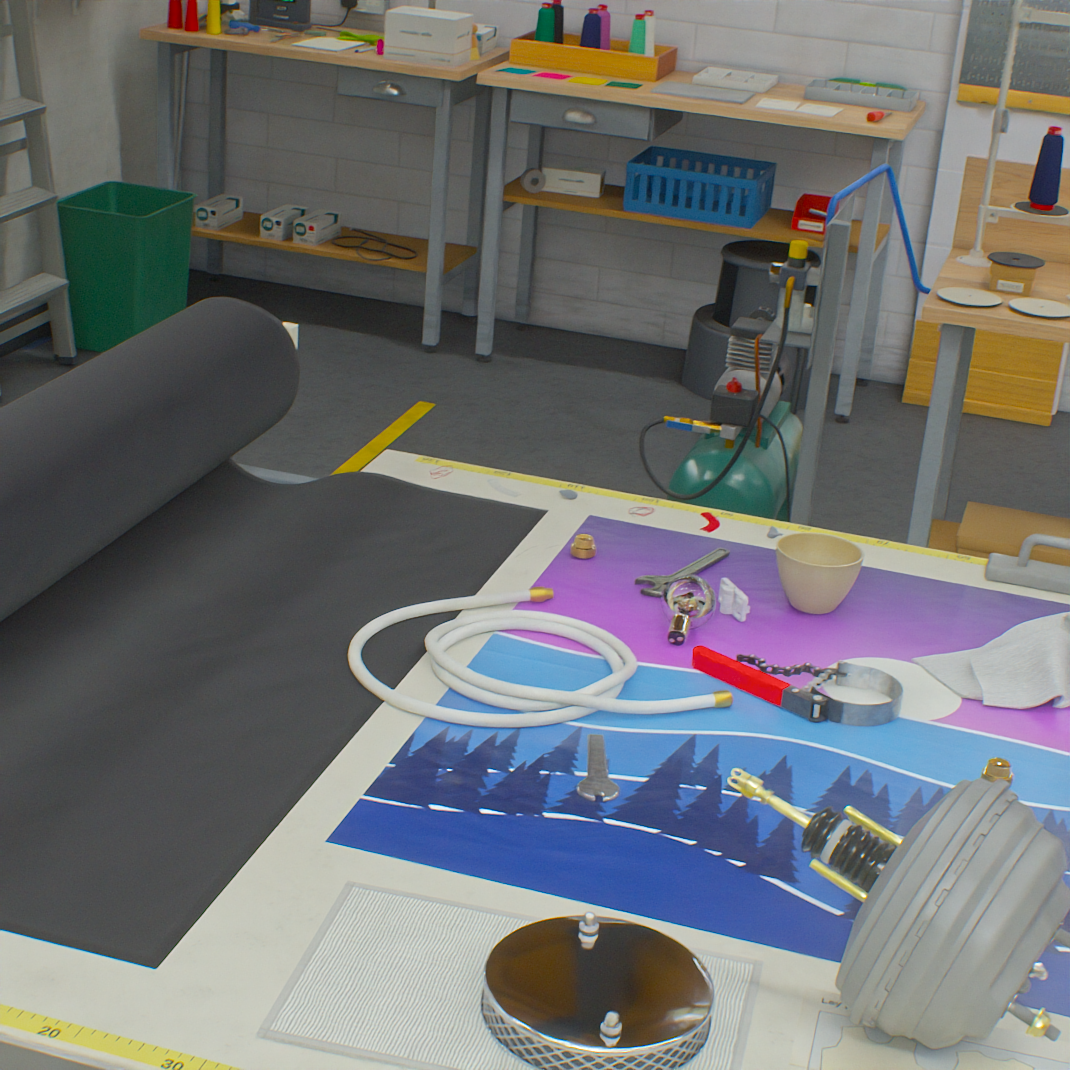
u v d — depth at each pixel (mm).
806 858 1796
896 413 5847
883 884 1476
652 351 6229
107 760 1856
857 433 5652
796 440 4545
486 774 1891
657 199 5724
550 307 6357
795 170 5979
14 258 5666
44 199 5416
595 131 5631
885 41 5774
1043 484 5380
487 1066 1482
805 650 2201
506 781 1882
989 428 5785
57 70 5704
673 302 6231
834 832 1558
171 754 1881
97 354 5778
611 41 5976
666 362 6134
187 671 2031
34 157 5461
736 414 4229
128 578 2311
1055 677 2103
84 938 1598
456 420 5490
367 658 2100
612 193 5961
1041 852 1480
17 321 5731
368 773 1879
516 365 5989
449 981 1577
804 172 5973
